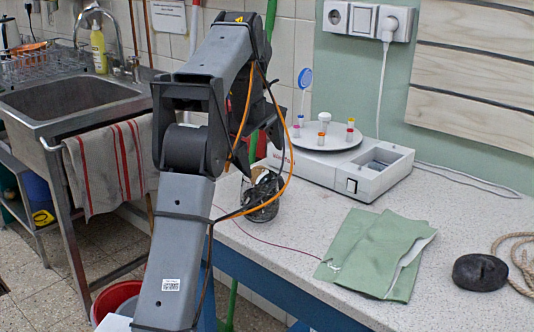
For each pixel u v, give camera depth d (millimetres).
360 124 1257
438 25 997
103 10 1707
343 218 923
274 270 805
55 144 1507
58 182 1527
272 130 883
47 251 2296
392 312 686
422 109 1097
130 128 1582
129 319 736
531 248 824
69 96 1963
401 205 969
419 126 1138
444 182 1063
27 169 1967
